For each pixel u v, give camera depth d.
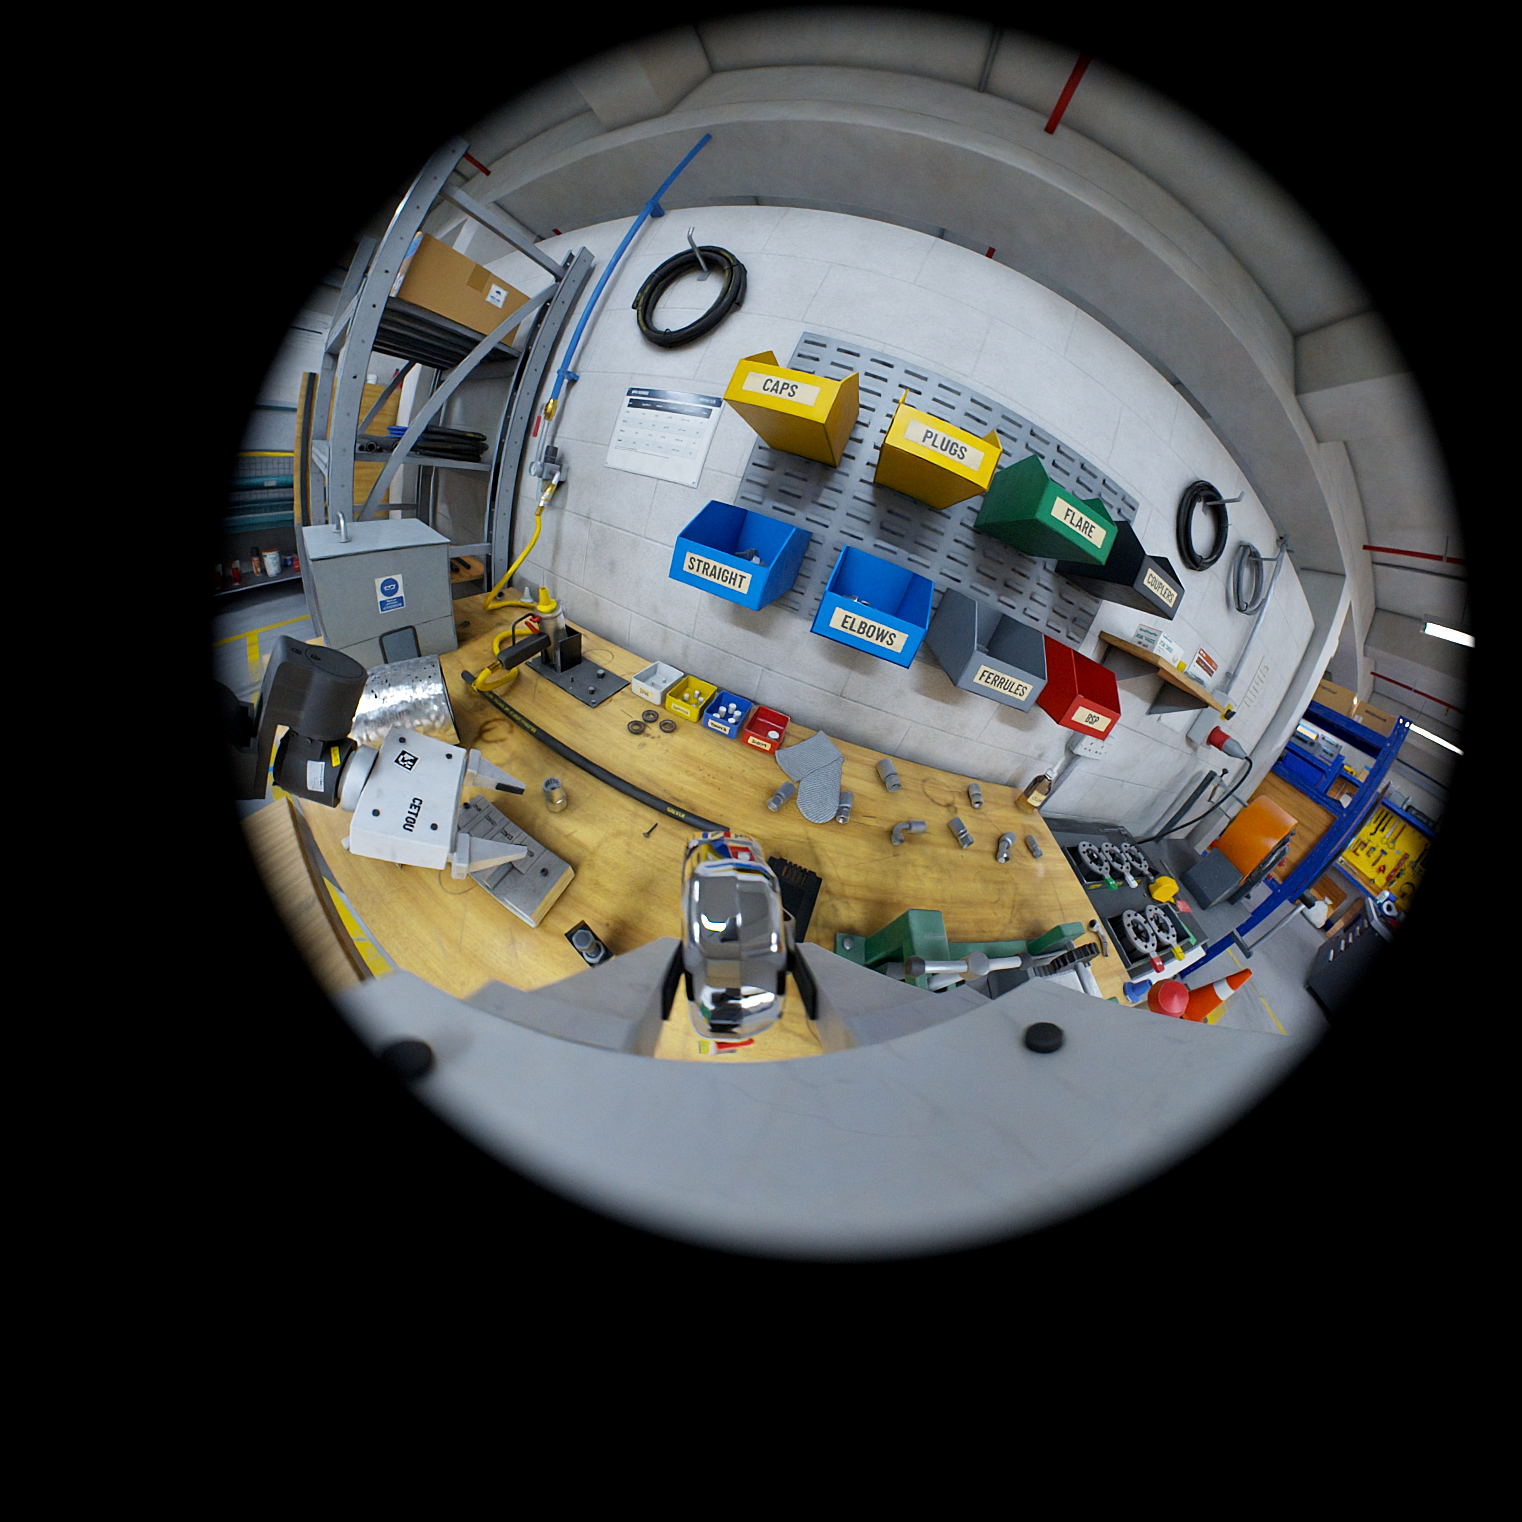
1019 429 0.487
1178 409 0.407
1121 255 0.263
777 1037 0.143
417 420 0.205
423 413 0.211
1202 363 0.376
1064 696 0.430
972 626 0.422
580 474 0.564
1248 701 0.637
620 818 0.309
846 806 0.481
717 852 0.081
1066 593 0.582
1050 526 0.334
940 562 0.584
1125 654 0.567
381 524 0.183
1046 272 0.455
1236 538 0.480
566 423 0.519
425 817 0.084
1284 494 0.446
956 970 0.138
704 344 0.468
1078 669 0.559
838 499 0.560
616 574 0.641
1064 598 0.582
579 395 0.496
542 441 0.490
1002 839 0.500
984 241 0.442
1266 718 0.661
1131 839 0.721
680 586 0.642
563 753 0.331
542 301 0.312
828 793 0.516
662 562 0.626
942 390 0.477
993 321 0.419
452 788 0.120
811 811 0.463
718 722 0.549
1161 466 0.468
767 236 0.363
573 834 0.251
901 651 0.398
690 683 0.638
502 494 0.515
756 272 0.403
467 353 0.293
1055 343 0.416
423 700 0.168
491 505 0.529
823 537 0.584
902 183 0.318
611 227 0.302
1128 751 0.721
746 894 0.064
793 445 0.465
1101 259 0.311
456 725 0.240
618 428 0.527
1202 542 0.507
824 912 0.303
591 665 0.547
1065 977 0.214
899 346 0.461
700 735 0.532
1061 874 0.443
